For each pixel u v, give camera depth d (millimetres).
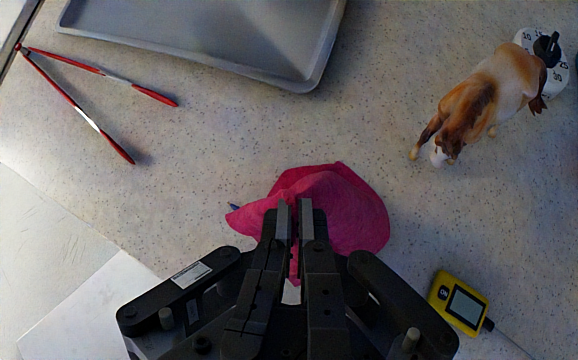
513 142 126
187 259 376
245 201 340
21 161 582
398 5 217
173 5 418
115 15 485
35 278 1802
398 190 234
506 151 136
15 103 617
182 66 405
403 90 228
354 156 267
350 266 103
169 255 391
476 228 169
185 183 388
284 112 318
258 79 317
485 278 156
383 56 240
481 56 144
